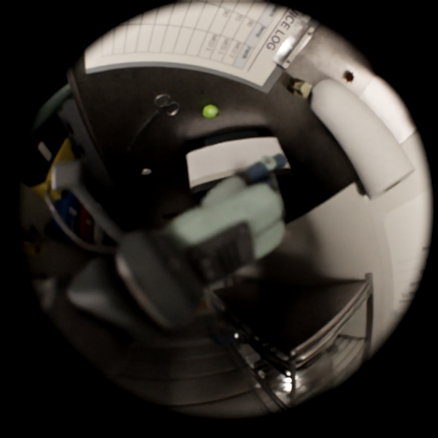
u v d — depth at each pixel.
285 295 0.403
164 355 0.820
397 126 0.091
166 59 0.110
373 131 0.100
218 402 0.269
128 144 0.242
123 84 0.122
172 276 0.056
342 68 0.106
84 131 0.722
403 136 0.086
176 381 0.455
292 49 0.097
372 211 0.210
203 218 0.079
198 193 0.265
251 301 0.446
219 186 0.097
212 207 0.085
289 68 0.141
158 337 0.051
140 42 0.068
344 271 0.285
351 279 0.255
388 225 0.162
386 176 0.096
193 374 0.567
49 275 0.478
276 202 0.093
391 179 0.088
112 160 0.263
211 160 0.273
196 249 0.071
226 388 0.400
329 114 0.169
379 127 0.091
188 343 1.120
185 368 0.644
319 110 0.191
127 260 0.052
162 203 0.527
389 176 0.091
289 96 0.202
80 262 1.064
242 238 0.083
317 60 0.111
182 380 0.477
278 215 0.096
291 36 0.078
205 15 0.054
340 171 0.288
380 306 0.134
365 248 0.226
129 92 0.141
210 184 0.258
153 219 0.658
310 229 0.435
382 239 0.178
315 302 0.255
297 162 0.430
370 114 0.099
